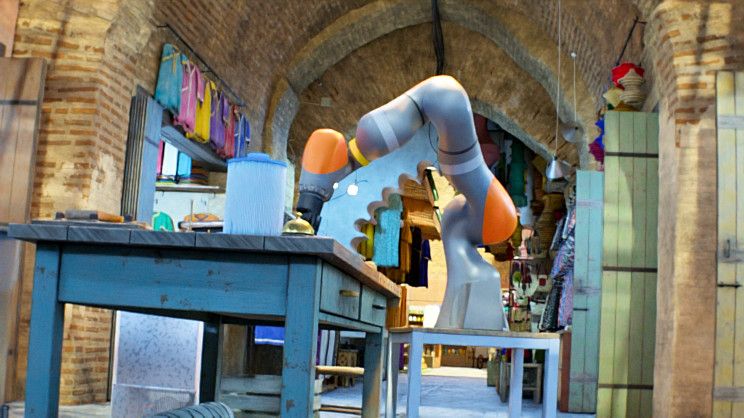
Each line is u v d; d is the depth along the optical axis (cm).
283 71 1223.7
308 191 285.2
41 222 240.8
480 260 306.9
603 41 1006.3
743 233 575.4
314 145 287.3
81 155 665.2
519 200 1501.3
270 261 237.7
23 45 683.5
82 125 668.2
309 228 239.1
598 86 1115.1
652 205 695.7
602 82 1091.1
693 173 616.0
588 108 1184.7
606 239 695.4
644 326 683.5
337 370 414.8
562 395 929.0
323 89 1424.0
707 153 616.8
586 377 912.1
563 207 1545.0
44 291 242.1
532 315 1615.2
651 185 697.9
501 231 305.4
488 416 827.0
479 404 1022.8
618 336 684.3
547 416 289.9
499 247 1562.7
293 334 233.4
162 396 506.7
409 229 1871.2
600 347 684.4
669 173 640.0
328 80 1424.3
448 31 1414.6
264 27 1088.5
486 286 297.3
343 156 289.0
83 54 677.4
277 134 1258.4
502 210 303.2
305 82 1307.9
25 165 632.1
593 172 940.6
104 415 592.8
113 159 707.5
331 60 1310.5
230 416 306.5
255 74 1128.4
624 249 693.0
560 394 930.5
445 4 1247.8
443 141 291.6
